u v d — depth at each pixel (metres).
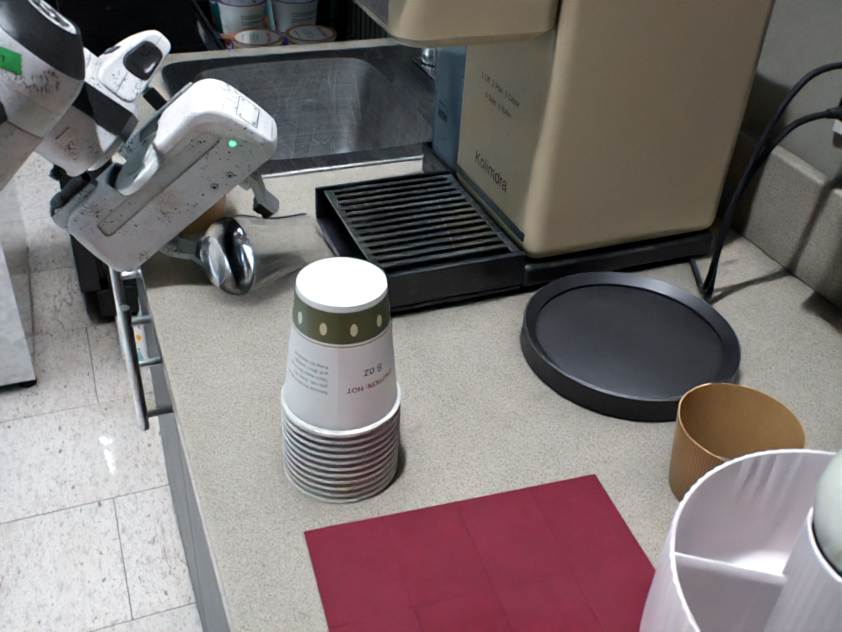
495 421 0.669
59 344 2.171
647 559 0.568
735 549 0.526
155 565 1.652
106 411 1.986
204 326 0.745
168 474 1.622
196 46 1.932
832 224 0.810
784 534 0.523
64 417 1.963
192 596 1.602
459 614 0.526
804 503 0.507
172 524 1.734
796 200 0.846
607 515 0.597
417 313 0.779
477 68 0.816
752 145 0.889
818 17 0.808
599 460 0.641
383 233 0.865
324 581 0.540
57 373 2.082
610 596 0.543
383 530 0.575
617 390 0.683
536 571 0.555
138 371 0.950
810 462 0.489
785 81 0.859
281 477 0.609
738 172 0.914
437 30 0.632
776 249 0.883
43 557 1.651
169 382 0.685
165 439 1.463
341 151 1.349
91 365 2.114
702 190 0.825
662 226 0.831
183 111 0.689
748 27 0.737
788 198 0.856
